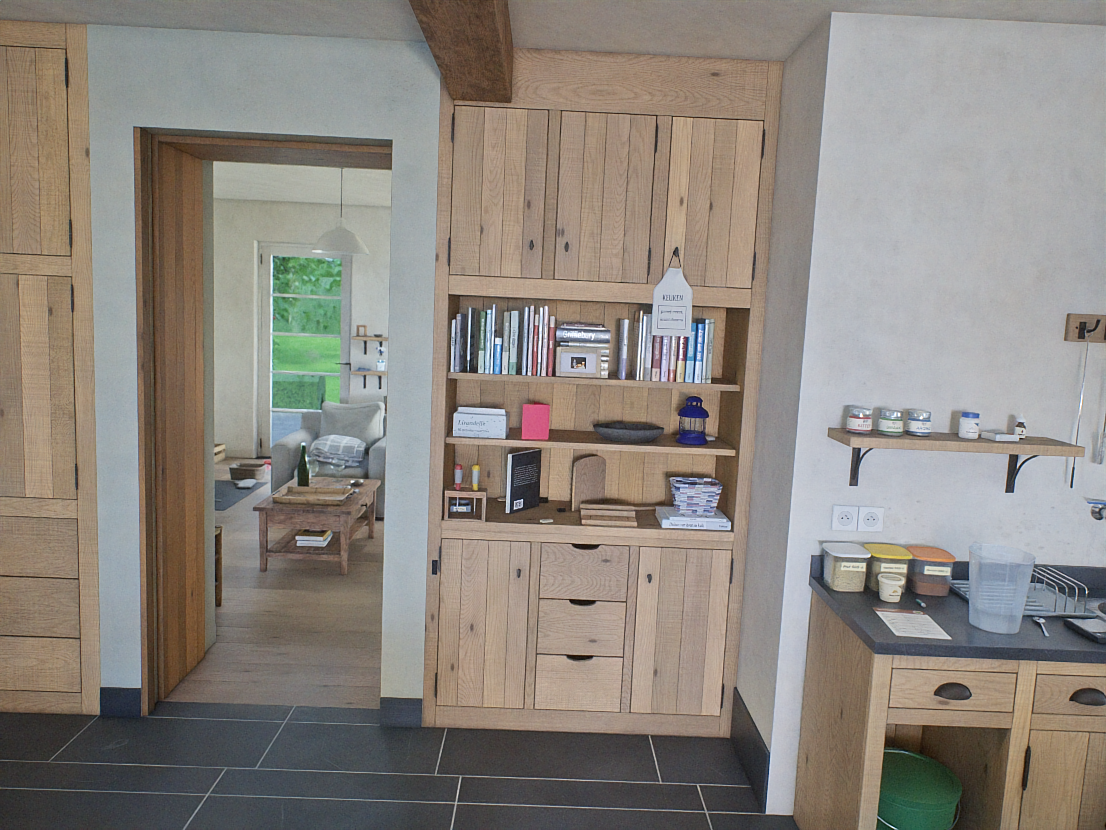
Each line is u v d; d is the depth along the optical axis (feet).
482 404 11.641
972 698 7.271
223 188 24.304
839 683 7.998
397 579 10.551
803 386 8.665
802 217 8.863
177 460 11.286
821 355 8.628
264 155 11.048
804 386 8.665
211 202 12.213
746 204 10.042
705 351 10.541
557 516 10.891
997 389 8.696
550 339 10.512
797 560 8.892
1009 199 8.460
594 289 10.141
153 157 10.313
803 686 9.065
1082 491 8.841
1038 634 7.479
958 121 8.360
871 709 7.271
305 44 9.752
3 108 9.796
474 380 11.599
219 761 9.777
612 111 9.890
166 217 10.645
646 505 11.747
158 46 9.734
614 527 10.473
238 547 18.042
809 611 8.963
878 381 8.669
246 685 11.702
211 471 12.655
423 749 10.240
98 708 10.706
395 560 10.521
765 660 9.516
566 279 10.124
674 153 9.958
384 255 27.151
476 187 9.976
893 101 8.328
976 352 8.646
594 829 8.821
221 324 27.353
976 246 8.513
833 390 8.675
